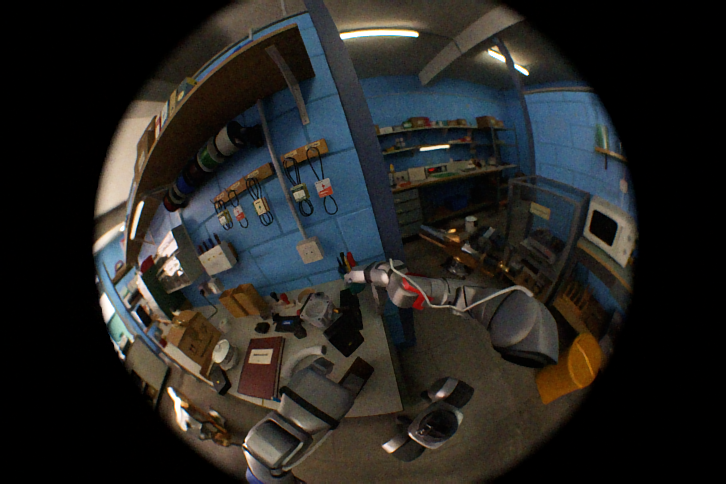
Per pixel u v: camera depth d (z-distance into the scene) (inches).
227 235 19.08
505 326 3.95
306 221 20.06
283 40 3.97
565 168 17.64
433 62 46.00
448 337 38.05
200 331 12.55
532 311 3.09
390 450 5.46
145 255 15.07
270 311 19.70
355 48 34.93
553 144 18.68
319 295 17.16
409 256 81.21
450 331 39.56
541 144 24.00
